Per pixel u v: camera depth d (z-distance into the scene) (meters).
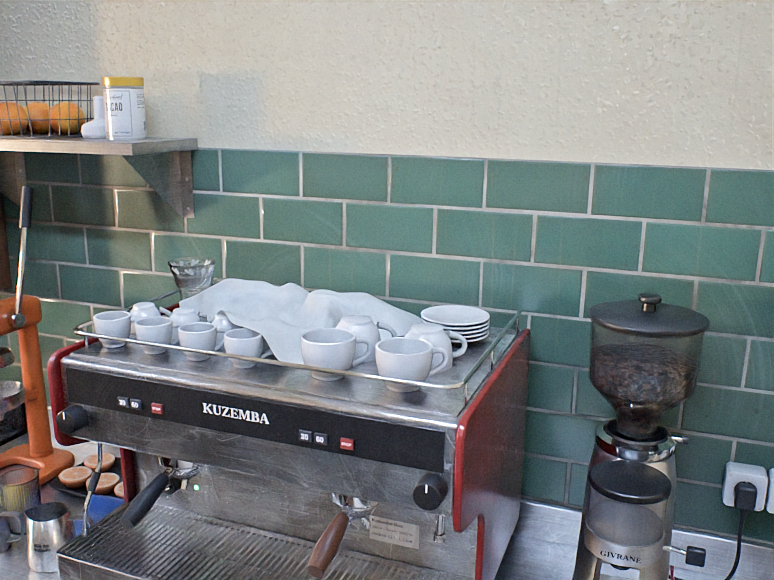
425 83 1.444
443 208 1.488
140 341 1.193
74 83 1.600
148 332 1.233
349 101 1.508
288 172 1.592
